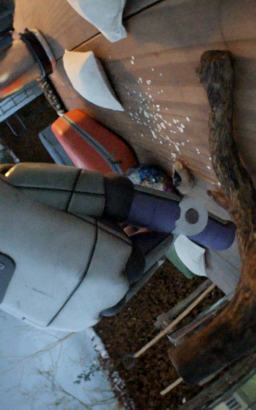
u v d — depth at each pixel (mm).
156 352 1996
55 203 87
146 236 108
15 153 5550
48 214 83
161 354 2029
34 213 81
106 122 456
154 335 2309
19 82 447
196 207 107
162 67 196
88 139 445
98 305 93
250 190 175
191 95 190
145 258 99
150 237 110
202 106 188
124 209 99
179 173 279
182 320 2126
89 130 464
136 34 192
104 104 325
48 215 83
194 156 255
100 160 406
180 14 136
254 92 132
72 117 519
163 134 285
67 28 303
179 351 144
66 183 90
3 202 79
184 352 142
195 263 445
